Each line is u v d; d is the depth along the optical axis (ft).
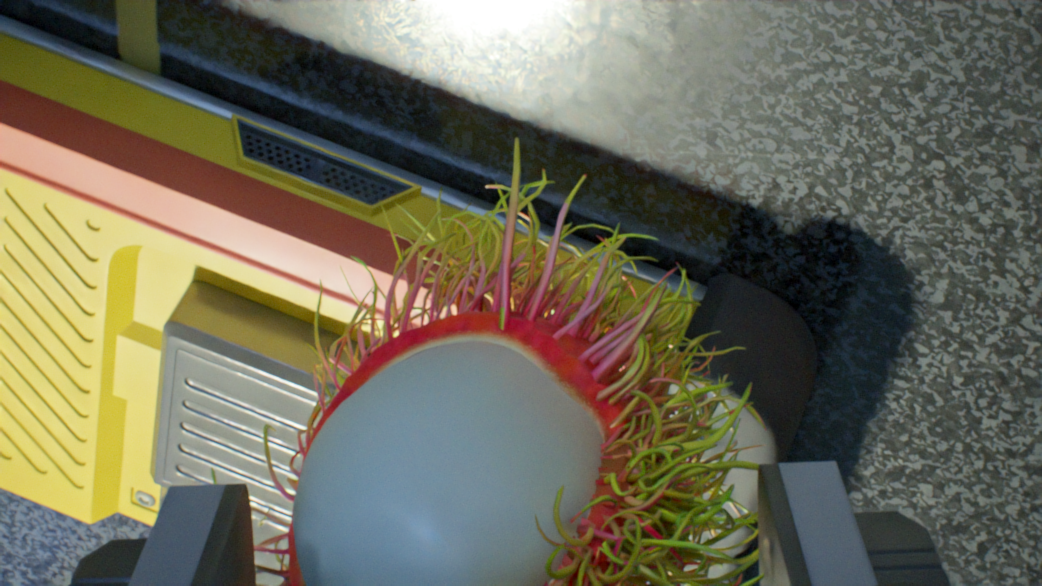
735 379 1.873
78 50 1.999
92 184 1.960
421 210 1.954
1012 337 1.890
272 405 2.018
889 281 1.895
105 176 1.949
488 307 1.904
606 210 1.945
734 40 1.799
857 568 0.734
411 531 0.761
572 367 0.856
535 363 0.855
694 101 1.847
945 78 1.759
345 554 0.778
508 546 0.778
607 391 0.856
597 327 0.916
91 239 2.010
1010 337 1.891
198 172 1.943
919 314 1.907
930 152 1.805
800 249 1.904
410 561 0.760
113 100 1.978
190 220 1.949
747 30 1.789
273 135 1.968
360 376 0.881
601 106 1.879
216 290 2.027
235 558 0.798
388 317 0.900
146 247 2.027
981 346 1.906
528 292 0.919
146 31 1.984
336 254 1.914
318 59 1.944
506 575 0.778
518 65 1.881
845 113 1.807
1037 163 1.779
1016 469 1.976
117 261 2.026
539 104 1.898
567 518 0.805
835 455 2.033
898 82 1.774
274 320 2.018
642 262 1.950
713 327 1.894
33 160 1.965
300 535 0.809
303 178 1.945
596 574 0.796
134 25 1.984
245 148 1.955
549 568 0.769
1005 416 1.944
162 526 0.790
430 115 1.942
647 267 1.948
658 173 1.903
